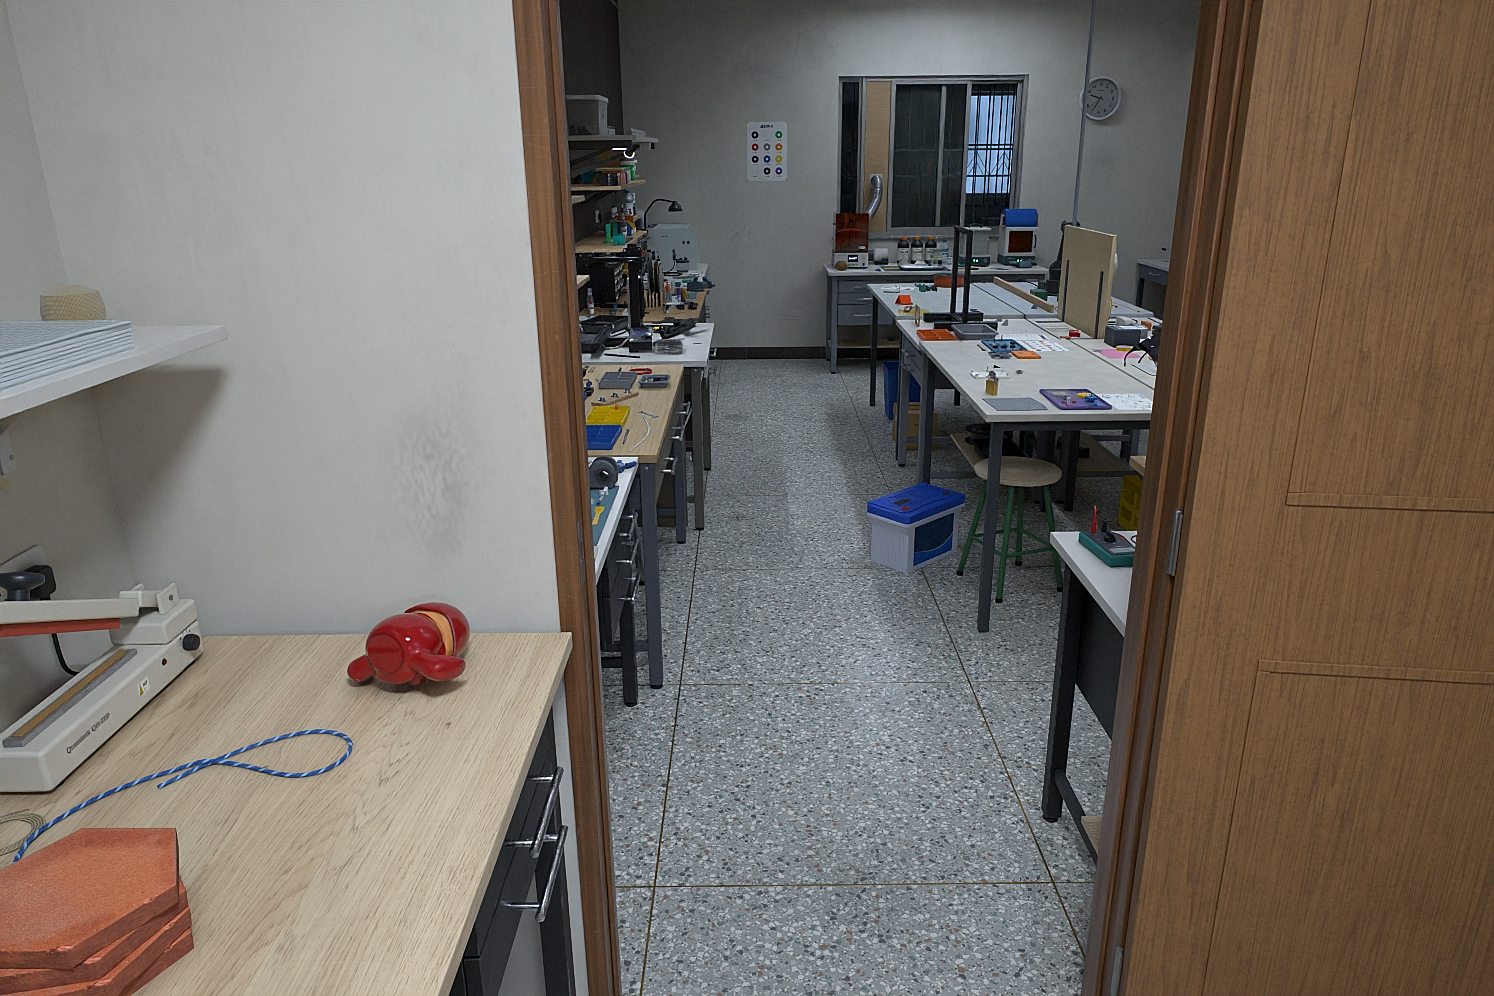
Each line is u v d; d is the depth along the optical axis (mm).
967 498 4741
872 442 5671
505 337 1381
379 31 1258
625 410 3232
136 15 1251
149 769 1147
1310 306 1294
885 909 2173
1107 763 2683
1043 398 3336
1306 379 1321
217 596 1503
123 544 1470
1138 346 3716
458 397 1408
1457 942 1557
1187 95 7376
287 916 923
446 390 1405
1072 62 7302
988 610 3391
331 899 944
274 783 1120
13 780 1092
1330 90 1214
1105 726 2138
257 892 954
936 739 2800
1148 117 7423
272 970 862
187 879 972
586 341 4301
